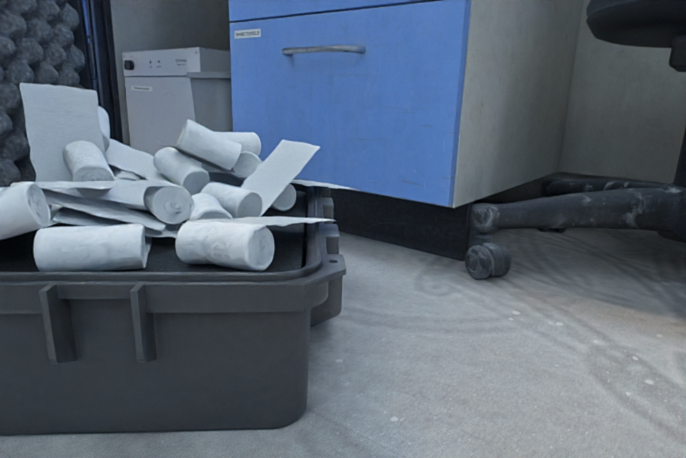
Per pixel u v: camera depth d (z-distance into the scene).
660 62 0.983
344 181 0.821
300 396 0.381
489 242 0.714
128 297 0.322
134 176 0.568
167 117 1.241
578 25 1.055
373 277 0.705
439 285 0.683
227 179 0.668
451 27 0.652
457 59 0.655
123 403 0.358
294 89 0.853
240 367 0.357
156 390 0.357
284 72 0.860
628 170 1.055
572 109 1.103
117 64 1.376
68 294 0.318
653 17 0.563
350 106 0.783
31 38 0.543
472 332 0.547
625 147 1.051
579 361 0.492
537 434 0.382
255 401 0.366
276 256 0.414
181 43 1.519
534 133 0.955
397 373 0.460
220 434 0.371
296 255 0.418
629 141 1.044
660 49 0.979
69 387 0.351
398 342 0.519
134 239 0.357
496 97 0.770
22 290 0.315
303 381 0.381
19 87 0.516
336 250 0.447
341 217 0.933
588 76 1.070
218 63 1.156
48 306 0.306
